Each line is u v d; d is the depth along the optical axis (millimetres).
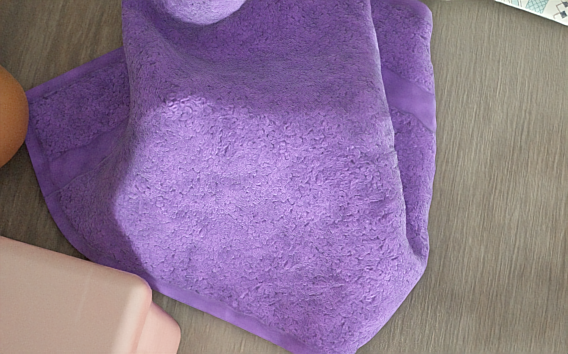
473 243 491
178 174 445
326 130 449
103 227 471
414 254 461
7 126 466
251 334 482
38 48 517
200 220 462
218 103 437
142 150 442
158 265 476
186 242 469
